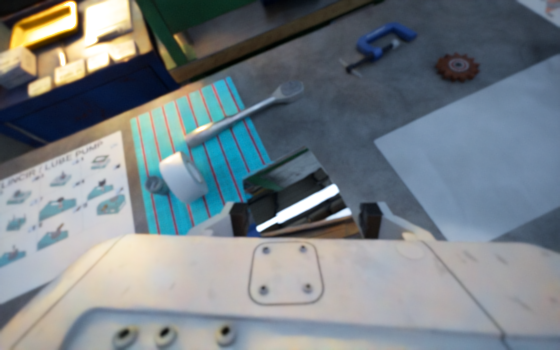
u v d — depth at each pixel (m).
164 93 0.736
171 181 0.327
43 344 0.064
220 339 0.062
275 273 0.082
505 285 0.072
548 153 0.349
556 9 0.463
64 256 0.386
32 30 0.789
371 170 0.377
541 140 0.359
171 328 0.065
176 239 0.103
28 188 0.456
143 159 0.445
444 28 0.483
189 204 0.392
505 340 0.061
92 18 0.766
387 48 0.461
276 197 0.136
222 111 0.467
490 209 0.327
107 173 0.445
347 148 0.399
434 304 0.068
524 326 0.061
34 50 0.740
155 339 0.063
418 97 0.422
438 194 0.345
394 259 0.085
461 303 0.068
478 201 0.334
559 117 0.370
